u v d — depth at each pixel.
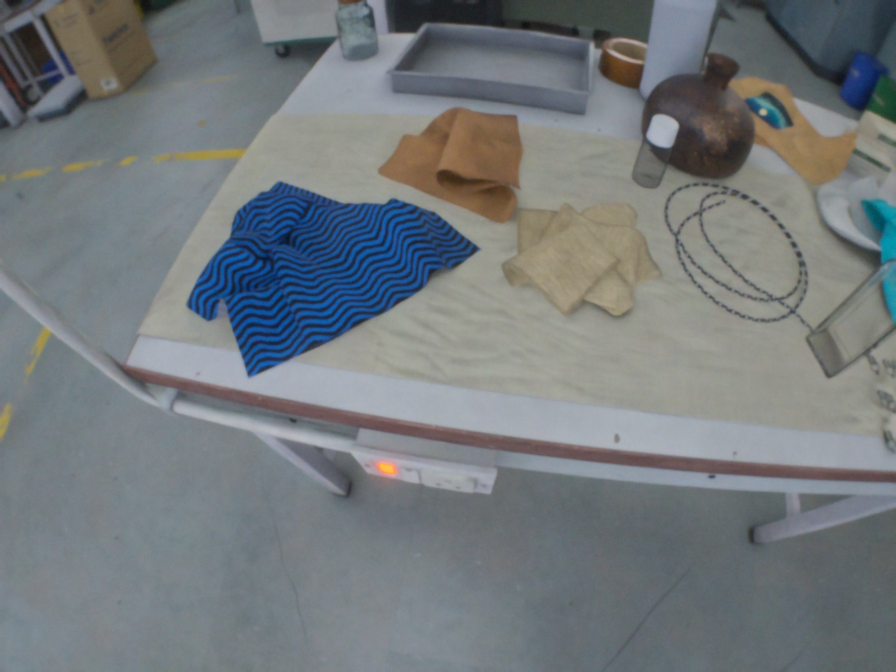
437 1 1.475
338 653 0.885
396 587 0.964
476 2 1.448
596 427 0.360
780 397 0.361
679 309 0.413
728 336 0.396
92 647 0.845
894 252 0.396
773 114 0.582
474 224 0.474
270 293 0.415
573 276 0.415
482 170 0.483
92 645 0.848
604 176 0.510
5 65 2.755
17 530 0.994
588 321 0.410
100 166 1.897
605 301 0.402
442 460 0.391
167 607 0.922
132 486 1.084
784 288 0.423
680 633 0.864
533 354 0.395
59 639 0.843
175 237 1.556
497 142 0.511
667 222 0.465
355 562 0.994
